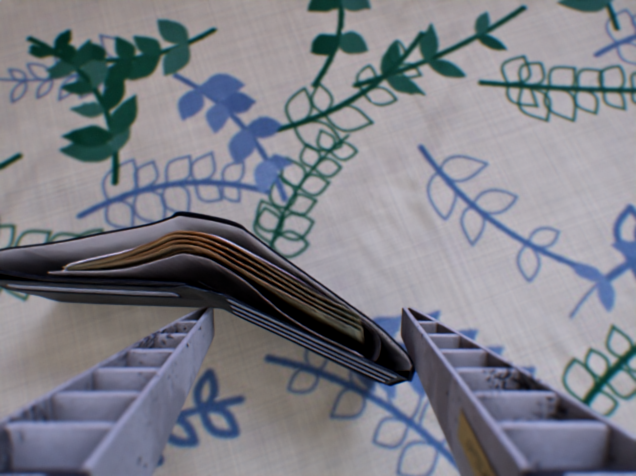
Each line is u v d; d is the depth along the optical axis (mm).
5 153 261
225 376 226
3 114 269
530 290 240
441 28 288
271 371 227
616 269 243
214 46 283
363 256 245
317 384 225
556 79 278
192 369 150
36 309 235
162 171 259
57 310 235
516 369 124
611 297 239
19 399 223
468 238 248
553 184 257
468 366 137
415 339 160
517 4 294
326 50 283
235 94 274
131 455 98
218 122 268
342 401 223
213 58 281
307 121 268
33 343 231
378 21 290
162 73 278
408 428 220
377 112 270
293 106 271
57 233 247
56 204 252
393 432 219
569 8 293
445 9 293
